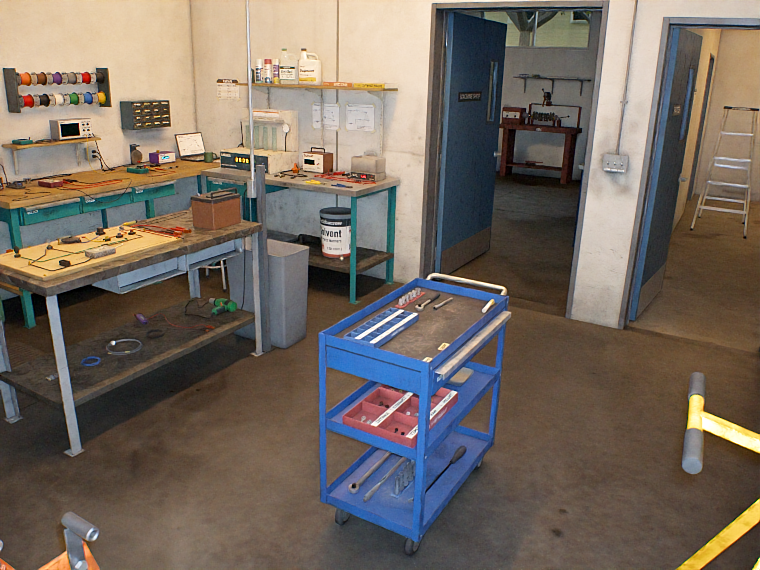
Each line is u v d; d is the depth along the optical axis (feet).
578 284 15.134
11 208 13.003
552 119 34.338
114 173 16.650
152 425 10.375
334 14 16.509
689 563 4.646
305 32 17.114
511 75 36.291
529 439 10.302
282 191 19.046
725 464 9.683
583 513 8.552
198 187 20.489
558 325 15.033
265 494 8.787
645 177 13.668
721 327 15.150
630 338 14.385
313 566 7.515
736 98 30.768
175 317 12.576
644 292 15.590
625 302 14.641
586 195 14.449
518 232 23.695
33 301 15.574
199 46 19.183
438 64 15.704
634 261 14.384
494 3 14.299
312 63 16.574
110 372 10.245
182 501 8.572
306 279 13.481
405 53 15.790
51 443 9.750
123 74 17.419
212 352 13.113
